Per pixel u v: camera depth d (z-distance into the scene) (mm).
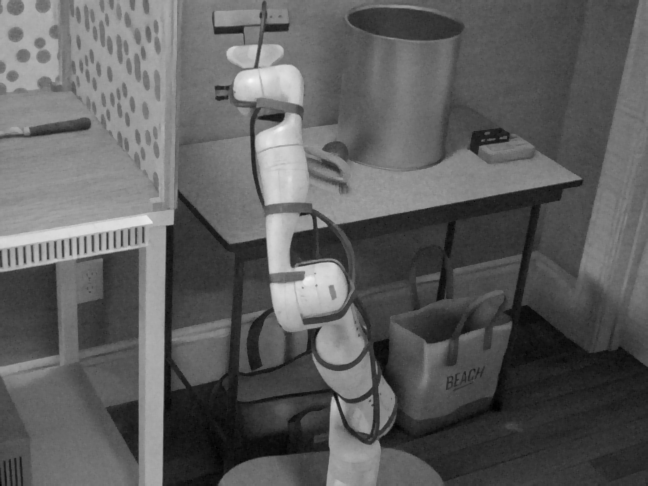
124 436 2775
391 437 2850
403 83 2463
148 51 1886
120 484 2281
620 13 2935
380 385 1862
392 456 2317
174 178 1879
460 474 2742
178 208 2714
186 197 2366
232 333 2372
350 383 1773
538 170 2624
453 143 2730
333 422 1961
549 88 3117
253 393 2835
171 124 1827
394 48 2427
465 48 2907
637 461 2837
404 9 2646
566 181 2582
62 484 2269
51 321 2691
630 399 3074
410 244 3143
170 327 2764
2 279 2574
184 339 2896
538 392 3071
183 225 2744
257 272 2926
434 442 2844
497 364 2872
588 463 2815
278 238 1606
